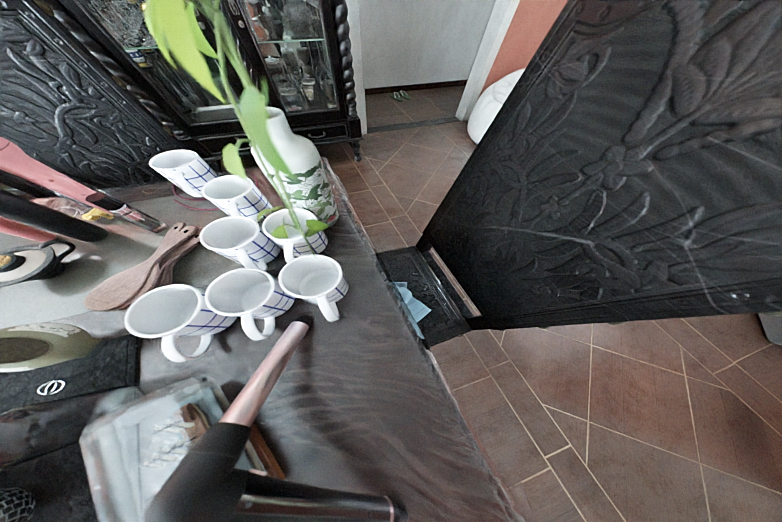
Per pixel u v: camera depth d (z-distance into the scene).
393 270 0.699
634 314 0.257
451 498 0.233
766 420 0.890
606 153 0.227
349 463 0.245
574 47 0.223
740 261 0.178
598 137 0.228
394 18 1.851
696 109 0.170
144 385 0.278
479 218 0.429
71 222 0.348
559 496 0.753
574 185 0.262
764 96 0.146
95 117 0.468
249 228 0.365
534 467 0.790
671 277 0.217
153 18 0.129
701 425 0.874
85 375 0.279
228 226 0.344
